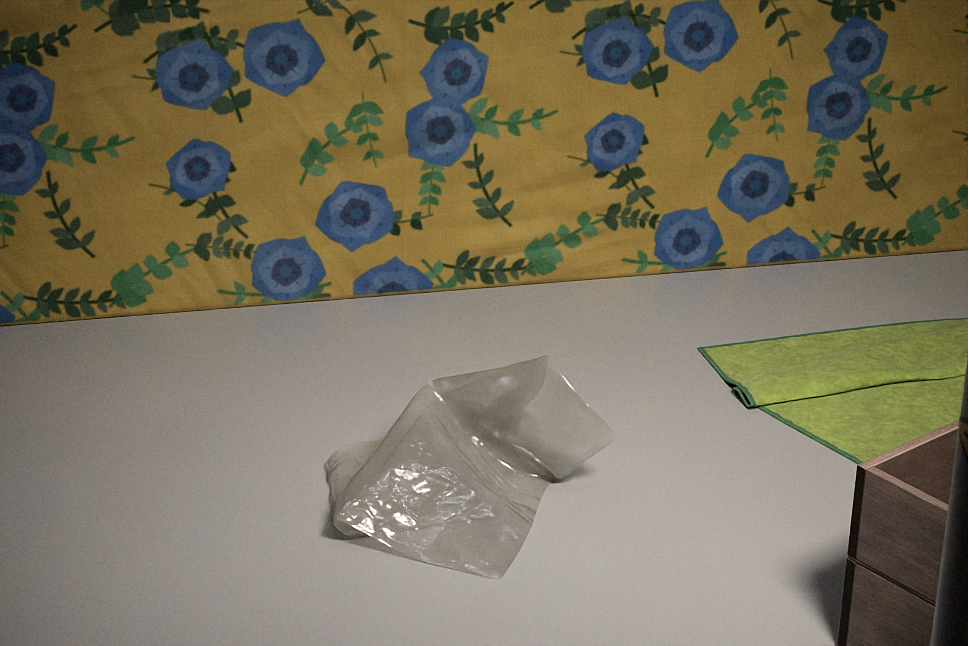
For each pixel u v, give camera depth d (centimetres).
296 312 199.5
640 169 203.6
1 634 153.9
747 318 200.7
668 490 173.5
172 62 189.2
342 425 181.4
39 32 185.5
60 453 176.2
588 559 164.4
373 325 197.5
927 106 207.7
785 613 158.7
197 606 157.7
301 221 198.1
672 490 173.5
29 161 190.0
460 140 198.3
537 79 197.6
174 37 188.4
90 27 186.3
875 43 203.7
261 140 194.0
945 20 204.4
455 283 204.1
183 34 188.4
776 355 193.9
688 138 203.4
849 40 203.0
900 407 186.1
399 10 191.9
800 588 161.7
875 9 202.3
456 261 203.2
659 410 185.0
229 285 199.0
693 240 207.9
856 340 196.8
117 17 186.5
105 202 193.1
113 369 189.0
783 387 186.4
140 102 190.1
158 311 198.5
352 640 154.4
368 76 193.8
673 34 198.8
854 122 206.6
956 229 214.0
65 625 155.1
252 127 193.3
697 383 189.4
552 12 195.2
